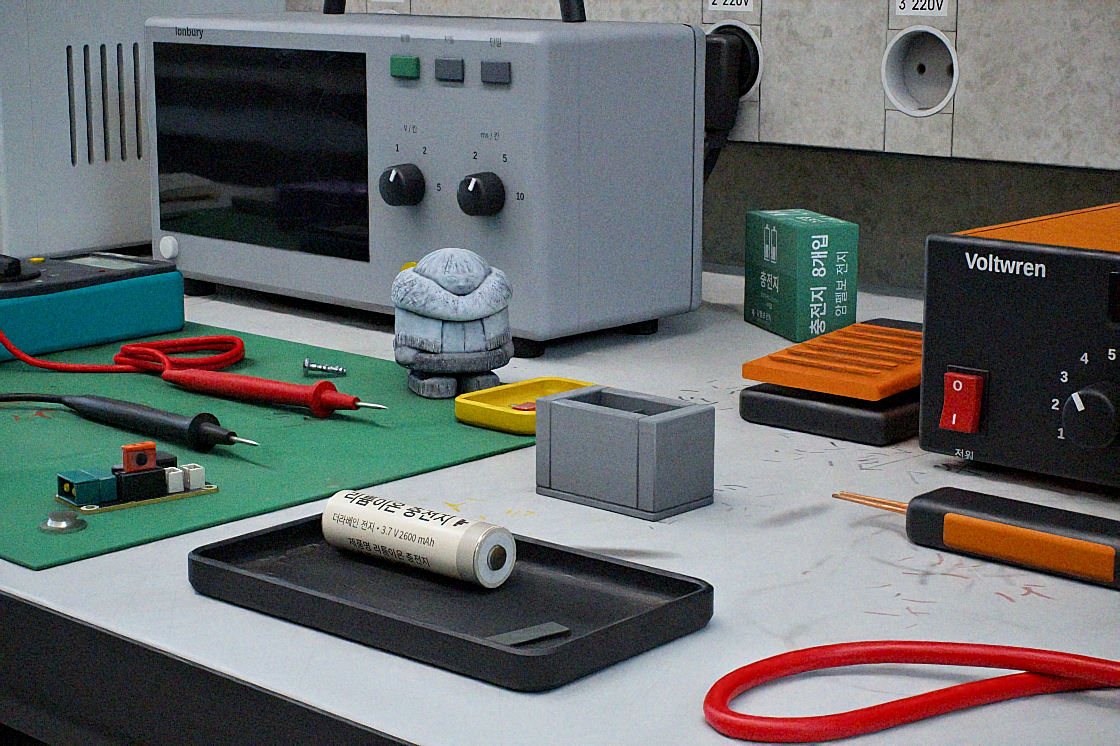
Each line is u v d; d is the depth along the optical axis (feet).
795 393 2.655
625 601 1.925
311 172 3.354
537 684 1.704
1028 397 2.344
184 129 3.575
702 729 1.636
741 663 1.787
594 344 3.227
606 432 2.253
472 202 3.040
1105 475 2.292
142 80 4.057
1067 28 3.196
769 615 1.916
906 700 1.645
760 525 2.215
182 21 3.545
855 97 3.480
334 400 2.664
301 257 3.407
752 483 2.389
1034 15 3.231
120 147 4.038
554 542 2.151
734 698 1.704
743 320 3.436
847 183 3.873
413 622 1.779
